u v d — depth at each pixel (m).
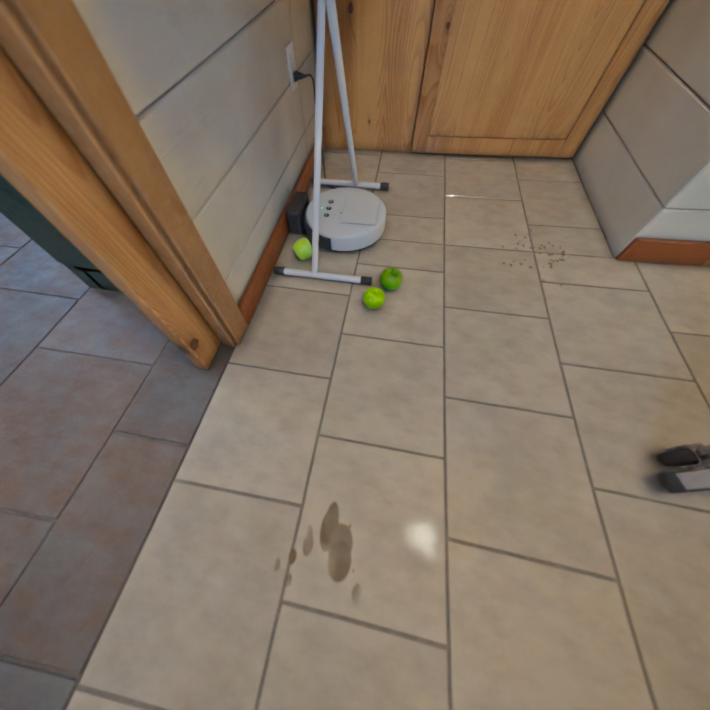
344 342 0.910
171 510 0.676
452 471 0.703
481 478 0.693
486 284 1.023
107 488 0.707
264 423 0.778
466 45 1.180
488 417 0.771
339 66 0.778
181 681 0.536
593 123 1.324
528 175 1.375
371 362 0.869
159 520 0.667
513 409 0.782
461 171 1.415
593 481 0.686
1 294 1.055
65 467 0.735
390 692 0.521
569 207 1.237
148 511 0.677
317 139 0.874
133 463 0.735
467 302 0.982
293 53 1.055
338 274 1.038
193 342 0.776
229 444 0.751
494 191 1.318
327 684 0.528
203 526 0.657
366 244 1.111
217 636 0.564
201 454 0.740
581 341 0.888
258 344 0.915
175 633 0.568
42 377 0.873
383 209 1.139
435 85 1.283
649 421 0.757
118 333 0.952
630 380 0.817
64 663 0.556
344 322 0.956
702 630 0.558
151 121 0.521
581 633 0.555
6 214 0.826
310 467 0.718
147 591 0.602
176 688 0.532
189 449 0.748
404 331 0.927
